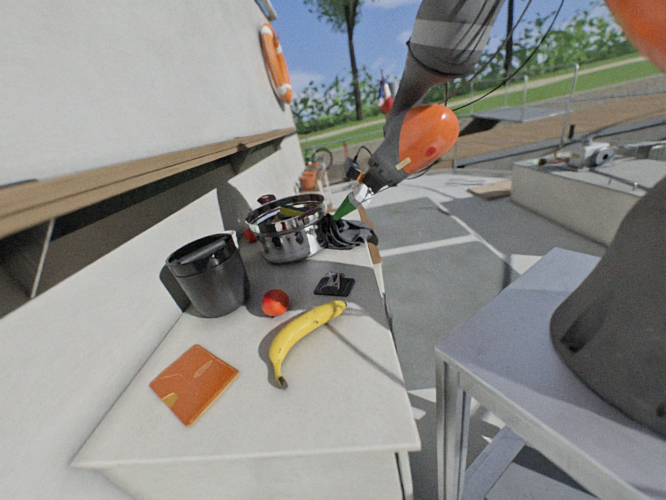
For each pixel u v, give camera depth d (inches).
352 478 13.15
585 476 9.63
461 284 59.61
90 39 19.10
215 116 37.60
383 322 16.86
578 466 9.73
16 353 12.05
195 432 13.07
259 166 53.52
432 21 16.23
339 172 212.62
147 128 23.45
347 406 12.52
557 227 71.05
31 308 12.93
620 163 66.22
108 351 16.37
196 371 16.53
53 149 15.30
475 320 15.72
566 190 67.70
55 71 16.17
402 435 10.88
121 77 21.46
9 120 13.38
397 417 11.56
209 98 36.73
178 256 21.44
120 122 20.56
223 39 46.27
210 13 42.51
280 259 27.04
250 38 64.89
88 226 16.58
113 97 20.30
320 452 11.09
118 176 12.85
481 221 84.08
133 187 13.65
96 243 16.90
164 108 26.37
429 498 29.08
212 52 40.55
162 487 14.88
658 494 7.95
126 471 14.07
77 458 13.19
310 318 17.24
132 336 18.24
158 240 22.36
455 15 15.47
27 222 8.84
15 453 11.35
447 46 16.51
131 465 12.58
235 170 40.56
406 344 48.47
